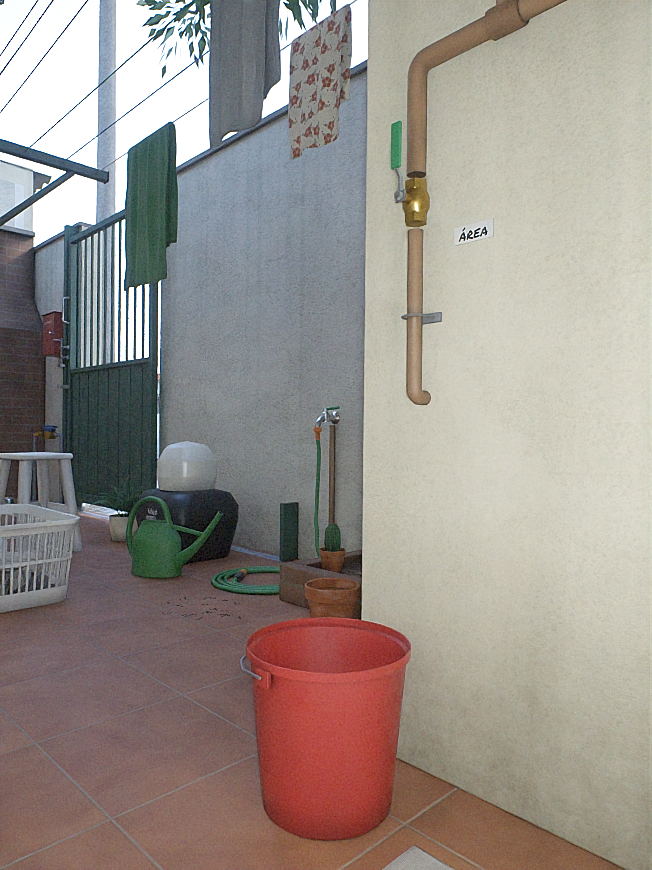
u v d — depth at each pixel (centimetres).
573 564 85.1
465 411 97.5
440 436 100.9
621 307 80.8
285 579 204.6
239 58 147.3
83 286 441.1
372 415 111.4
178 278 347.5
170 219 232.2
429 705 102.2
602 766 82.2
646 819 78.3
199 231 332.5
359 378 249.2
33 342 480.5
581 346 84.5
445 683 100.0
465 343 97.6
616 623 81.0
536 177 89.2
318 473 251.2
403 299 106.5
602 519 82.4
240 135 303.5
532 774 89.3
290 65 180.2
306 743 84.4
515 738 91.2
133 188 246.8
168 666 148.0
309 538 269.8
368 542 111.9
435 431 101.6
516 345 91.4
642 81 79.1
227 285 314.0
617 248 81.2
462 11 98.3
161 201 231.8
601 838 82.3
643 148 78.9
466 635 97.2
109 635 169.9
